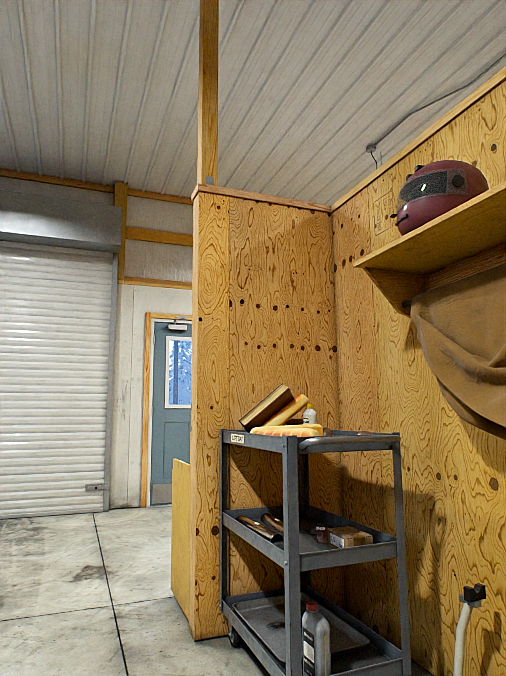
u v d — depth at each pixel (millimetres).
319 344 2438
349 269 2394
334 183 5494
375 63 3589
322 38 3343
